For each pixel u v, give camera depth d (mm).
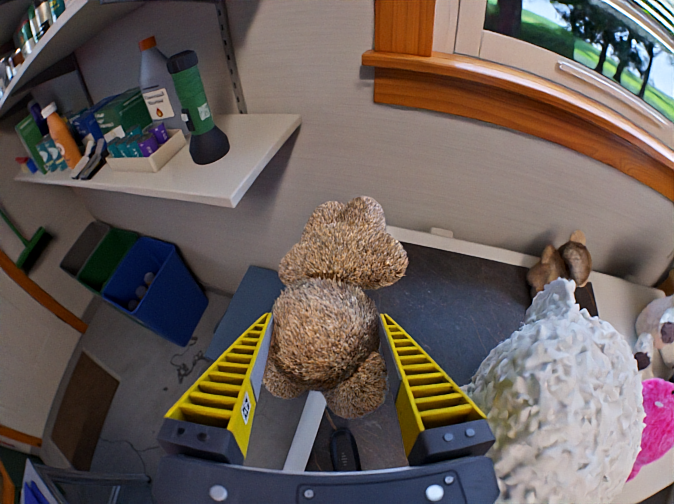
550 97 286
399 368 134
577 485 64
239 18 357
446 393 121
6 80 311
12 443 469
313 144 555
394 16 301
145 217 1037
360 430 325
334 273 210
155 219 1020
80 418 907
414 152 504
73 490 597
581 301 411
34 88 515
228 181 364
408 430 107
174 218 963
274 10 340
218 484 64
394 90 404
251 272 978
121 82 499
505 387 127
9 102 330
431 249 511
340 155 560
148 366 1167
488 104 367
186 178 380
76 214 1145
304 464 297
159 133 406
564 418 88
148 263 1191
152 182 385
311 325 171
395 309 439
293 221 777
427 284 464
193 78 301
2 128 501
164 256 1181
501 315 416
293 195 694
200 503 56
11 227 673
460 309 430
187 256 1204
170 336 1114
